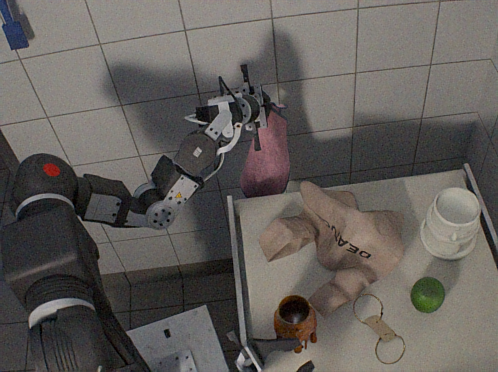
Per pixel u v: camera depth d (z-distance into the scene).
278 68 1.438
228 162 1.698
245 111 1.115
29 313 0.799
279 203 1.274
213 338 1.531
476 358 1.020
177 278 2.187
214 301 2.123
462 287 1.110
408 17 1.346
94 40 1.310
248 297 1.177
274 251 1.174
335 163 1.750
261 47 1.381
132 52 1.351
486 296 1.093
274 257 1.192
